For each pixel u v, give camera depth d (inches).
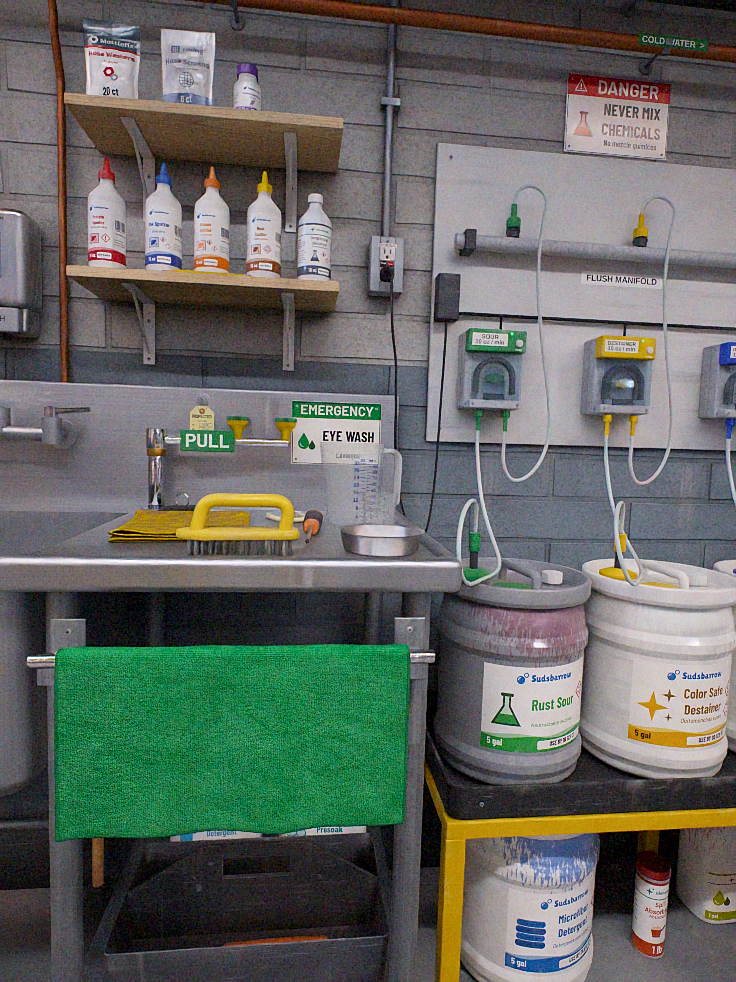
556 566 49.03
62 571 28.02
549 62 52.50
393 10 47.26
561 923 43.18
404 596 32.19
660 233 54.49
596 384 52.53
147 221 44.13
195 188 50.09
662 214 54.35
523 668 40.90
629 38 49.59
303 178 51.00
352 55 50.56
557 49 52.57
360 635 55.15
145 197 48.66
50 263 49.27
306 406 51.34
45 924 49.97
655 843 57.21
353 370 52.90
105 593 41.10
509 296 53.41
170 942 38.05
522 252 51.75
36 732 31.28
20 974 45.31
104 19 48.24
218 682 26.61
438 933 40.60
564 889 43.02
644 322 54.54
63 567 28.00
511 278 53.29
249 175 50.48
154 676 26.18
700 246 55.03
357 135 51.17
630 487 56.89
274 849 38.71
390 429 52.45
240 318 51.39
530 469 55.57
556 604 40.56
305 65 50.30
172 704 26.31
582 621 43.04
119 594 44.28
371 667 27.29
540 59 52.38
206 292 46.35
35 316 48.51
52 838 30.79
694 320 55.60
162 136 45.80
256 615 53.84
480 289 53.06
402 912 33.32
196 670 26.39
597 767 45.62
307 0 46.47
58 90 47.29
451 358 53.31
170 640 53.19
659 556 57.82
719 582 47.74
